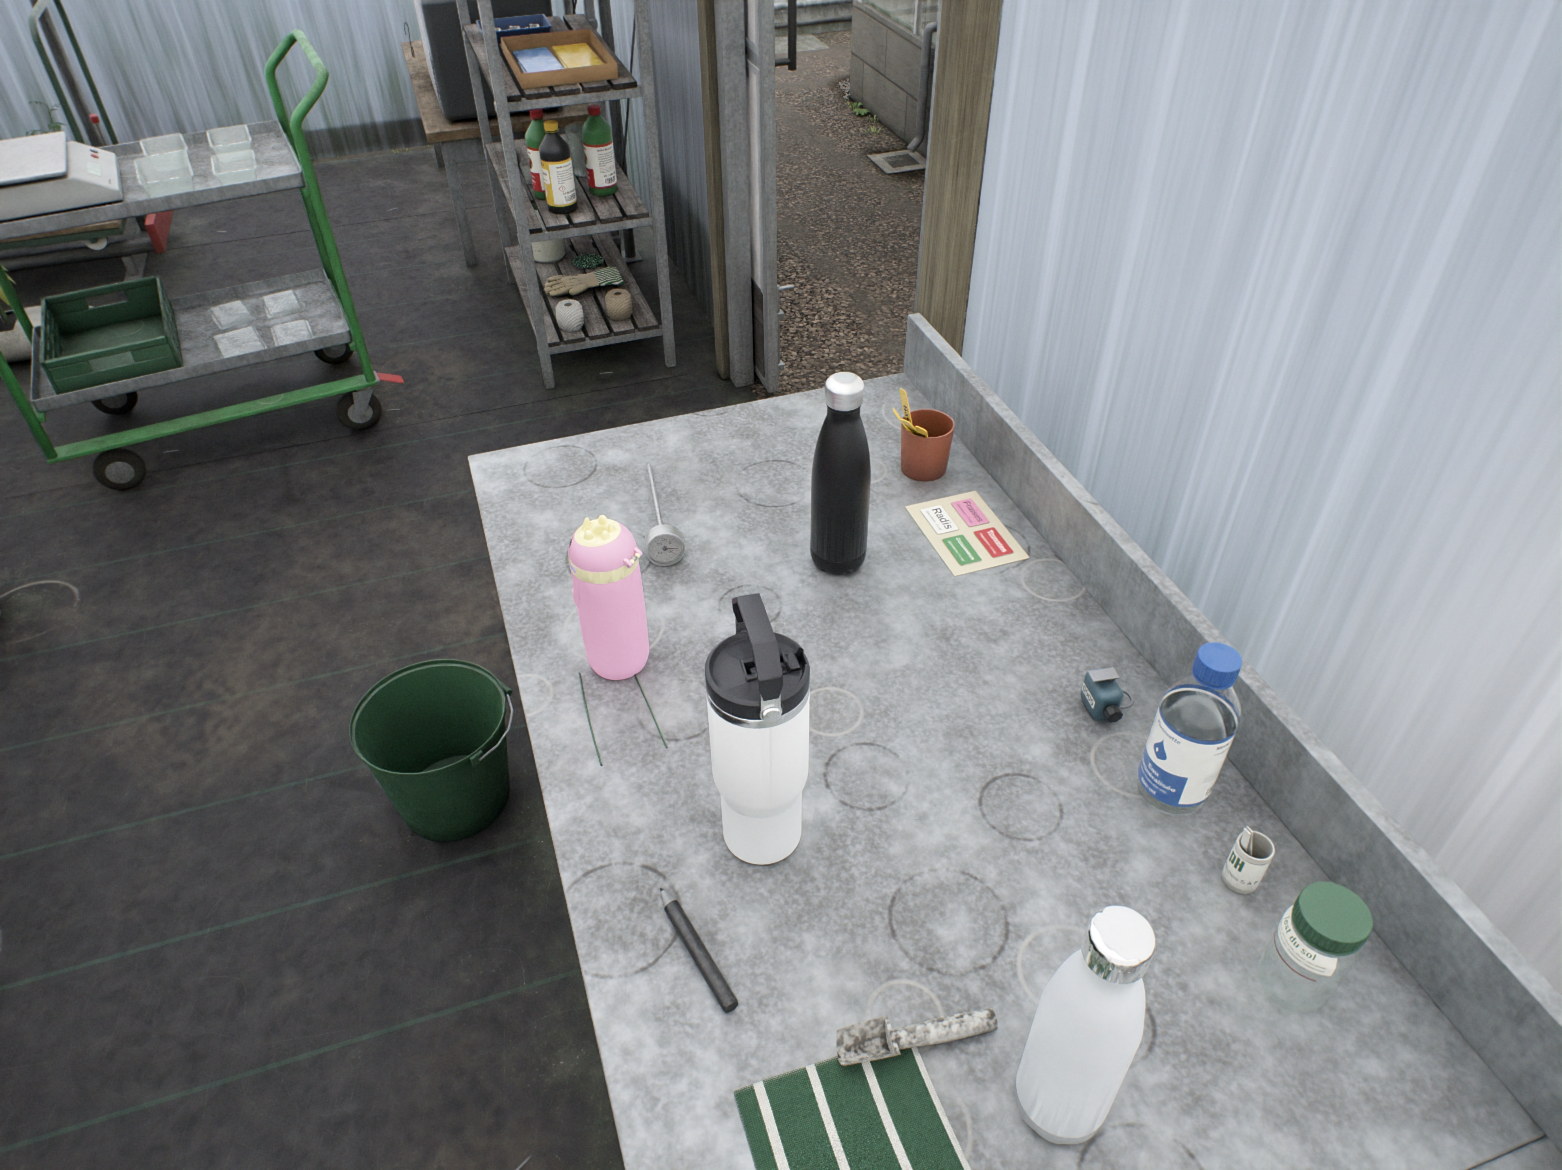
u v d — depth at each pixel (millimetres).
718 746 917
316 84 2585
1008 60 1533
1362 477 1086
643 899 995
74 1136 1685
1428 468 1008
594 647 1169
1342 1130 836
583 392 3326
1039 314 1606
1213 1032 895
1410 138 948
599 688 1195
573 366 3447
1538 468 903
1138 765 1106
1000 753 1120
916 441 1435
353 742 1963
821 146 4905
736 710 867
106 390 2794
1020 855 1026
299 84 4591
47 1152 1668
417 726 2164
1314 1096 855
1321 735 1227
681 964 946
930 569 1340
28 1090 1740
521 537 1396
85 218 2547
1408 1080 864
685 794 1084
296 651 2489
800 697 878
